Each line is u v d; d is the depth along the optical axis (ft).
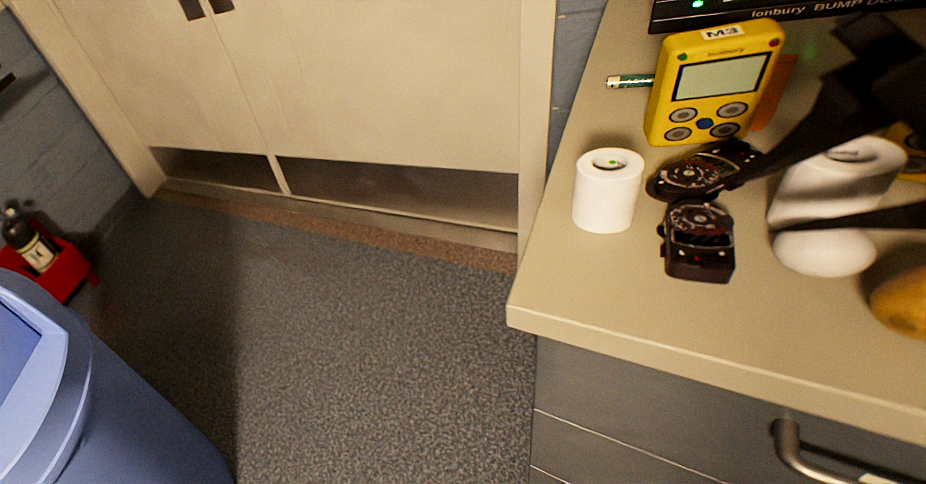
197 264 6.344
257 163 6.204
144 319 6.079
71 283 6.754
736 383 1.065
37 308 2.478
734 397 1.168
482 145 3.900
